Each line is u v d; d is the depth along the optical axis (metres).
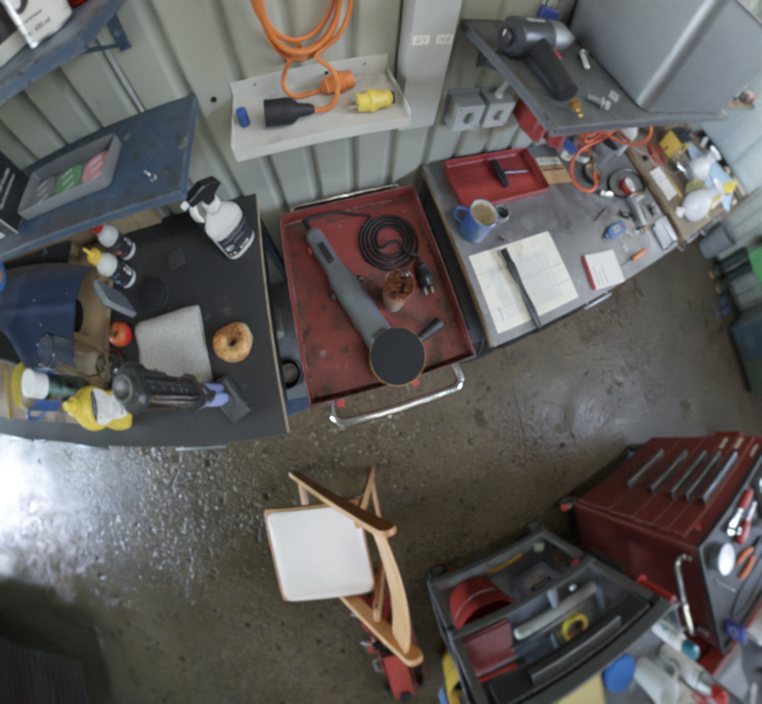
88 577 0.686
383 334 0.626
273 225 0.980
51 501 0.866
